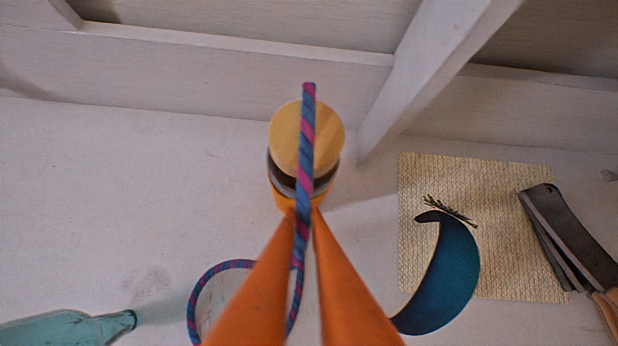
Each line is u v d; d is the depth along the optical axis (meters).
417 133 0.457
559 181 0.466
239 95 0.383
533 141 0.454
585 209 0.457
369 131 0.386
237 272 0.398
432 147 0.465
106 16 0.302
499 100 0.350
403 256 0.416
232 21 0.296
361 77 0.325
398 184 0.446
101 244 0.395
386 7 0.266
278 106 0.405
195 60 0.317
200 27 0.307
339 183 0.440
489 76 0.310
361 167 0.438
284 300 0.105
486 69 0.312
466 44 0.178
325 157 0.198
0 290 0.373
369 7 0.267
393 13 0.272
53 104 0.439
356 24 0.288
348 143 0.457
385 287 0.407
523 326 0.407
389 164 0.453
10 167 0.412
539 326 0.408
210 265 0.398
